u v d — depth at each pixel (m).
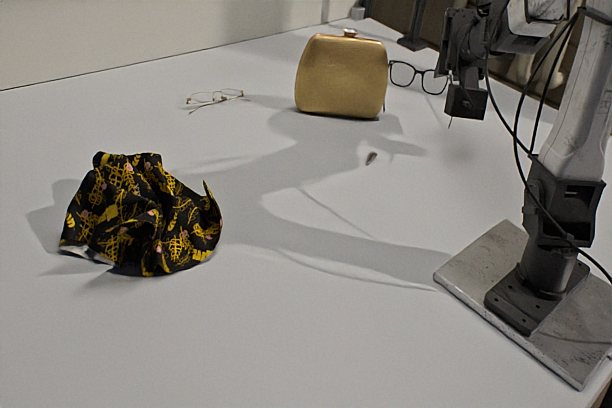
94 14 1.153
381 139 1.173
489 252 0.917
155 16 1.250
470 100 1.042
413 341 0.763
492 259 0.905
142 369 0.665
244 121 1.141
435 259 0.902
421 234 0.946
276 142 1.099
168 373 0.666
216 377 0.671
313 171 1.041
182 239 0.828
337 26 1.644
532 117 1.366
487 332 0.798
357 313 0.785
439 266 0.890
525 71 1.879
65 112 1.061
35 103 1.068
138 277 0.773
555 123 0.805
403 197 1.022
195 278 0.787
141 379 0.655
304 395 0.671
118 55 1.222
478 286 0.850
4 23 1.045
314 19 1.614
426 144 1.186
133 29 1.224
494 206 1.046
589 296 0.874
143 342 0.694
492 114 1.347
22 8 1.056
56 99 1.090
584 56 0.759
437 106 1.336
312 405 0.663
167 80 1.223
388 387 0.699
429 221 0.978
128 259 0.785
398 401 0.686
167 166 0.981
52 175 0.913
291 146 1.096
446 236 0.953
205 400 0.646
